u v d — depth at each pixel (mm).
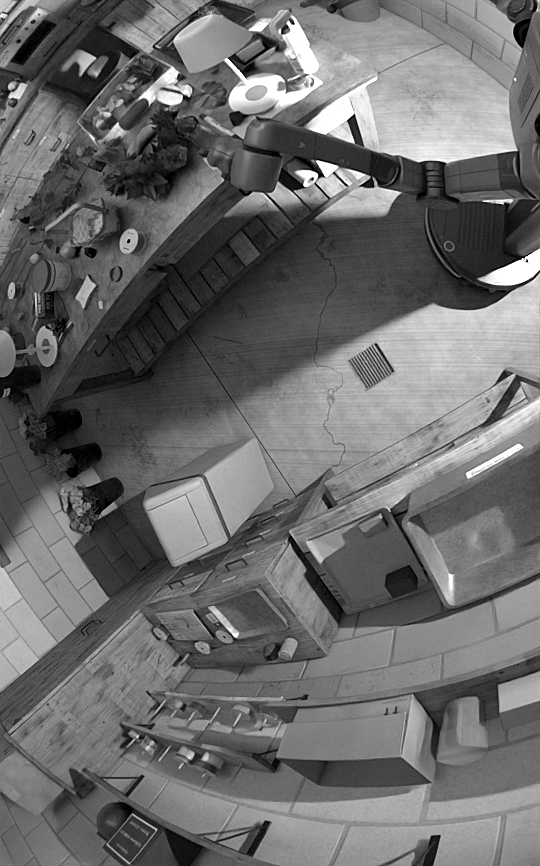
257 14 480
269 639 1283
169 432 2309
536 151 262
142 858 332
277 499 2119
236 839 484
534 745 353
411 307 1471
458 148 1052
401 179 494
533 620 697
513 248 923
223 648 1439
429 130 1070
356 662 1078
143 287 1148
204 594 1345
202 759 788
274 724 916
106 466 2722
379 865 267
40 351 1307
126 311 1230
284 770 724
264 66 590
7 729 775
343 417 1792
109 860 402
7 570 1796
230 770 805
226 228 1472
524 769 313
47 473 2237
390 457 1543
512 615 780
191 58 408
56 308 1211
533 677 417
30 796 620
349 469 1646
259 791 666
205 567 1700
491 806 278
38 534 2125
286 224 1377
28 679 1313
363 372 1681
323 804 534
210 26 320
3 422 2259
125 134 834
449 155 1091
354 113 710
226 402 2054
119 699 1244
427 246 1333
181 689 1493
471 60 711
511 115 323
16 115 1016
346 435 1815
